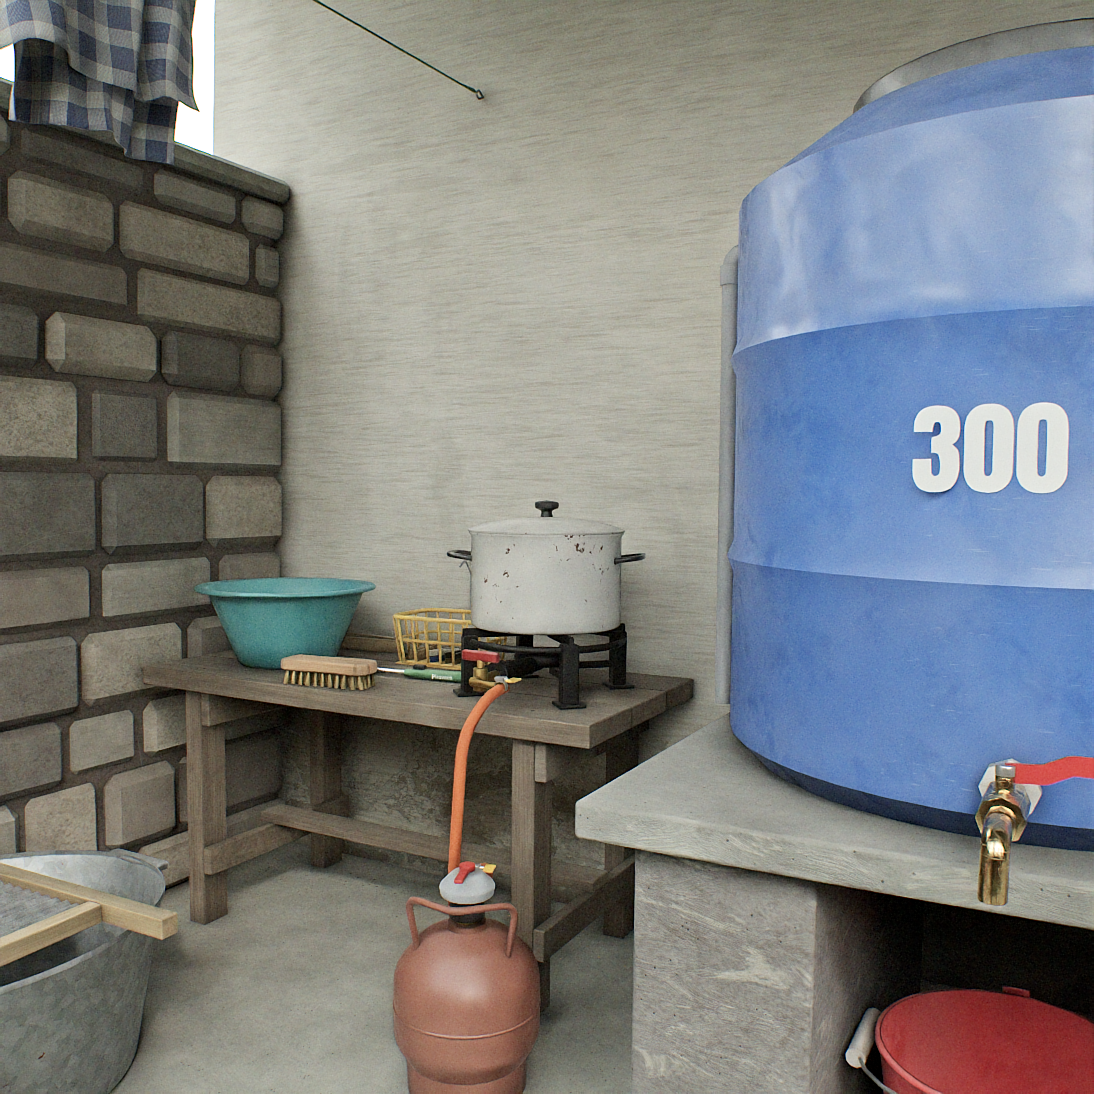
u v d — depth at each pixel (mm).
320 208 2249
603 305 1937
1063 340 872
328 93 2227
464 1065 1303
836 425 1010
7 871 1441
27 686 1757
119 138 1300
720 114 1813
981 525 910
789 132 1756
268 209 2231
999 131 888
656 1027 1058
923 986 1687
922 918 1643
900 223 946
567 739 1502
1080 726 880
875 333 966
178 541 2042
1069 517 877
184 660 1993
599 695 1702
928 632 942
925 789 948
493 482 2068
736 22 1791
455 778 1404
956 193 910
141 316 1967
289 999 1630
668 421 1885
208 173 2075
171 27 1313
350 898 2042
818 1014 1003
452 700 1650
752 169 1790
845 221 993
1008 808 808
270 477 2294
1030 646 894
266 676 1837
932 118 924
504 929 1404
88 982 1268
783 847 955
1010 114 882
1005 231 889
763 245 1121
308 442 2292
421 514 2155
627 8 1887
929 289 930
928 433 936
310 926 1907
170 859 2053
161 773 2022
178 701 2071
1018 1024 1172
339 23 2205
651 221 1884
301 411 2298
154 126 1383
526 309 2016
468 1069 1305
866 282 976
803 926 979
